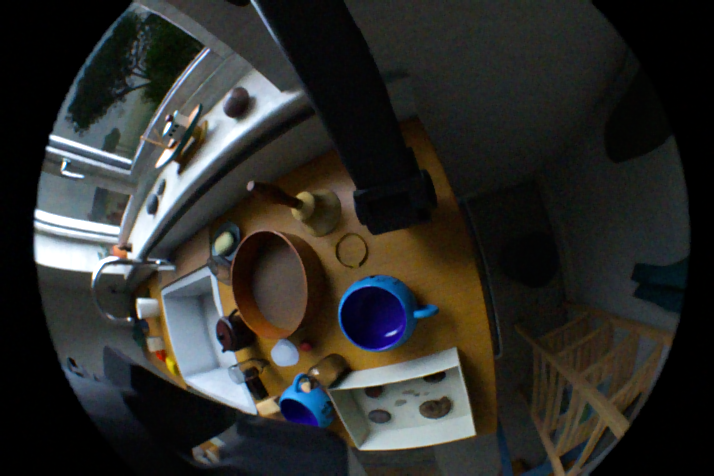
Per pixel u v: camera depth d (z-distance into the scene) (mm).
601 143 336
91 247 421
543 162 748
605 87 169
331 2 67
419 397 271
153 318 700
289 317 363
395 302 302
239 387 528
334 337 334
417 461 940
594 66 128
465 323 269
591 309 533
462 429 205
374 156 155
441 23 160
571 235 721
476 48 198
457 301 278
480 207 1079
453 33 175
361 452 1096
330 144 354
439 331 281
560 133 469
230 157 315
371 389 280
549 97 293
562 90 255
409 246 310
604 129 290
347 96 120
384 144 147
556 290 854
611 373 199
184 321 692
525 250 956
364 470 1055
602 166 375
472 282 273
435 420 253
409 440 227
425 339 286
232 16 97
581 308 613
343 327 264
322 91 116
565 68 183
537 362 621
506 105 343
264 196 232
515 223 997
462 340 267
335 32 84
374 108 126
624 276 325
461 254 283
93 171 216
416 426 262
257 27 126
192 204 375
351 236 342
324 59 99
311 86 113
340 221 351
